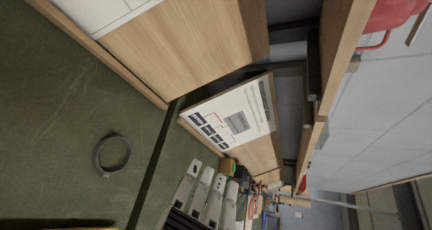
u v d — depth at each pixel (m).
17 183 0.239
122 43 0.333
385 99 0.589
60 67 0.275
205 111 0.579
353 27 0.186
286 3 0.377
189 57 0.396
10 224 0.236
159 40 0.346
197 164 0.233
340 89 0.585
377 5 0.226
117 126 0.365
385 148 0.927
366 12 0.172
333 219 7.275
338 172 1.557
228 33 0.373
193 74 0.439
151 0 0.289
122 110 0.375
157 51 0.364
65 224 0.288
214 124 0.660
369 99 0.603
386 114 0.661
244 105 0.609
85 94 0.308
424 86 0.512
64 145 0.282
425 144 0.810
